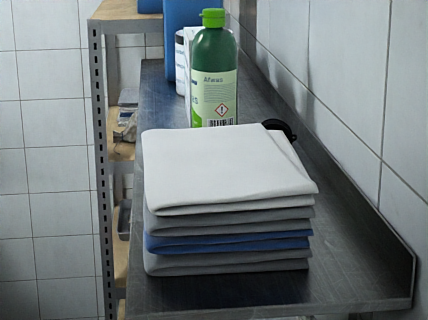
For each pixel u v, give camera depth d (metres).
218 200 0.482
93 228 2.211
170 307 0.450
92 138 2.127
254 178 0.525
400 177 0.482
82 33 2.033
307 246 0.493
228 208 0.483
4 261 2.217
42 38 2.028
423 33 0.429
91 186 2.170
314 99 0.727
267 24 1.008
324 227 0.567
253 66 1.131
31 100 2.077
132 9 1.663
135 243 0.545
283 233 0.492
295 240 0.496
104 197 1.579
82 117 2.105
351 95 0.591
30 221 2.187
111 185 2.175
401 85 0.470
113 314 1.666
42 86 2.068
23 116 2.089
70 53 2.047
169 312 0.445
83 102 2.092
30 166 2.135
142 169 0.718
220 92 0.755
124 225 2.000
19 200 2.164
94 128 1.531
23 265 2.227
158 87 1.106
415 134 0.448
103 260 1.623
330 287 0.471
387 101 0.500
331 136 0.662
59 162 2.139
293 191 0.488
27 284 2.247
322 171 0.684
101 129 1.533
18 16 2.004
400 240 0.471
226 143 0.614
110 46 2.028
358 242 0.538
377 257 0.513
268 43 1.006
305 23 0.758
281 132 0.653
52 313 2.284
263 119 0.901
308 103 0.757
